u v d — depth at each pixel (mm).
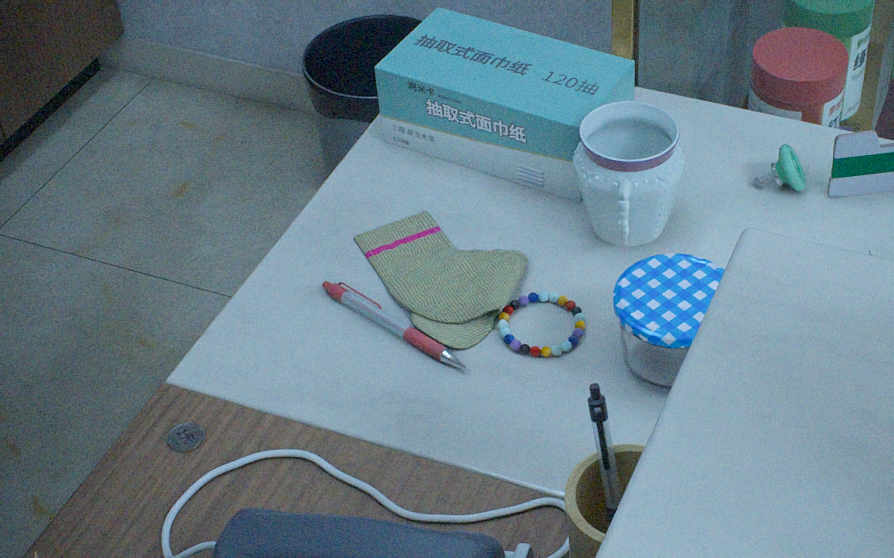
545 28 2284
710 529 601
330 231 1124
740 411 649
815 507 609
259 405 990
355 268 1092
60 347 2157
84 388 2095
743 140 1206
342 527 807
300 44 2493
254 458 951
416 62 1161
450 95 1137
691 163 1184
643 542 596
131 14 2592
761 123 1224
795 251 728
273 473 946
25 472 1980
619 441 965
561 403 990
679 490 616
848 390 658
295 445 963
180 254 2309
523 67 1155
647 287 977
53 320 2199
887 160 1133
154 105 2606
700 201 1148
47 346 2158
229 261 2296
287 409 987
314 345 1032
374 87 2404
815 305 699
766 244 732
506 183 1166
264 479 942
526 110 1112
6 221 2370
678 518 605
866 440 636
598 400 803
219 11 2510
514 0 2270
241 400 994
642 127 1110
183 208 2393
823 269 718
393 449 964
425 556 786
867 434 638
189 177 2453
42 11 2389
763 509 608
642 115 1096
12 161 2487
